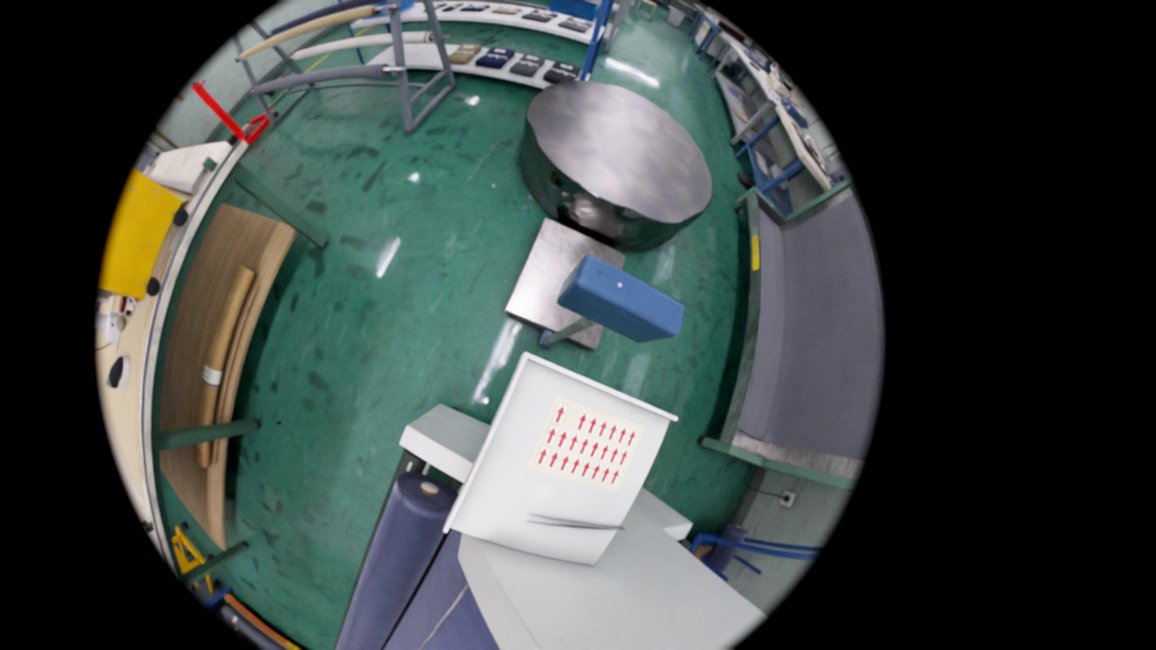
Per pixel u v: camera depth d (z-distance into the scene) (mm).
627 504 309
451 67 1368
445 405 1222
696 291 1292
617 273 417
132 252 252
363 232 1330
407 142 1412
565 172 990
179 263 457
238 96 1479
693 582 245
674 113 1504
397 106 1469
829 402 559
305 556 1086
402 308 1277
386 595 514
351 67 914
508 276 1295
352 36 1049
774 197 1175
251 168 1440
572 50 1610
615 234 1162
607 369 1240
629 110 1063
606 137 1025
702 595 202
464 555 303
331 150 1422
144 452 345
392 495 604
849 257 488
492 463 319
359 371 1239
